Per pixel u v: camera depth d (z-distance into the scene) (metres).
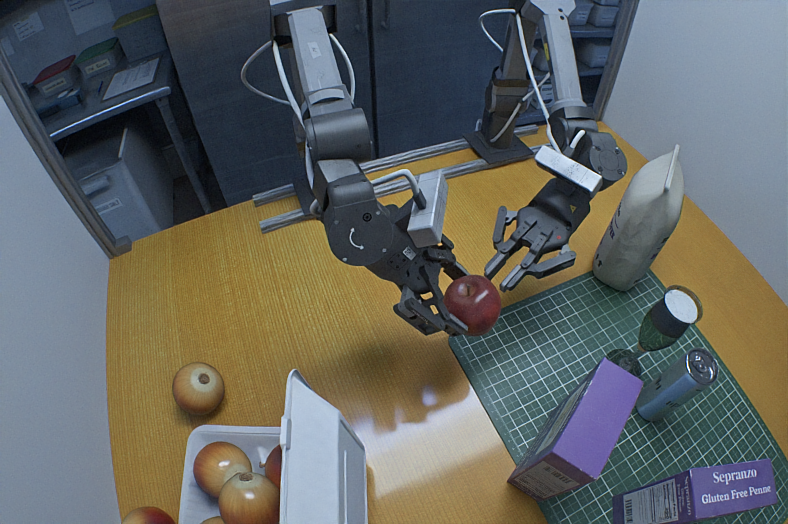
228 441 0.519
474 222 0.810
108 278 0.725
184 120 1.997
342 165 0.373
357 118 0.365
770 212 0.669
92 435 0.484
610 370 0.405
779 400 0.554
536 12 0.546
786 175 0.603
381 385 0.606
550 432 0.443
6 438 0.301
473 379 0.608
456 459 0.537
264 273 0.733
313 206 0.413
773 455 0.492
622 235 0.612
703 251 0.773
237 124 1.386
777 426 0.525
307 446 0.314
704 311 0.678
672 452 0.520
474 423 0.569
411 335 0.658
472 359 0.628
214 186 2.181
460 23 1.413
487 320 0.492
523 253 0.762
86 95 1.224
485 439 0.554
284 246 0.772
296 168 1.660
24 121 0.467
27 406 0.361
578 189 0.488
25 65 1.295
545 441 0.432
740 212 0.746
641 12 0.779
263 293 0.706
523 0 0.554
